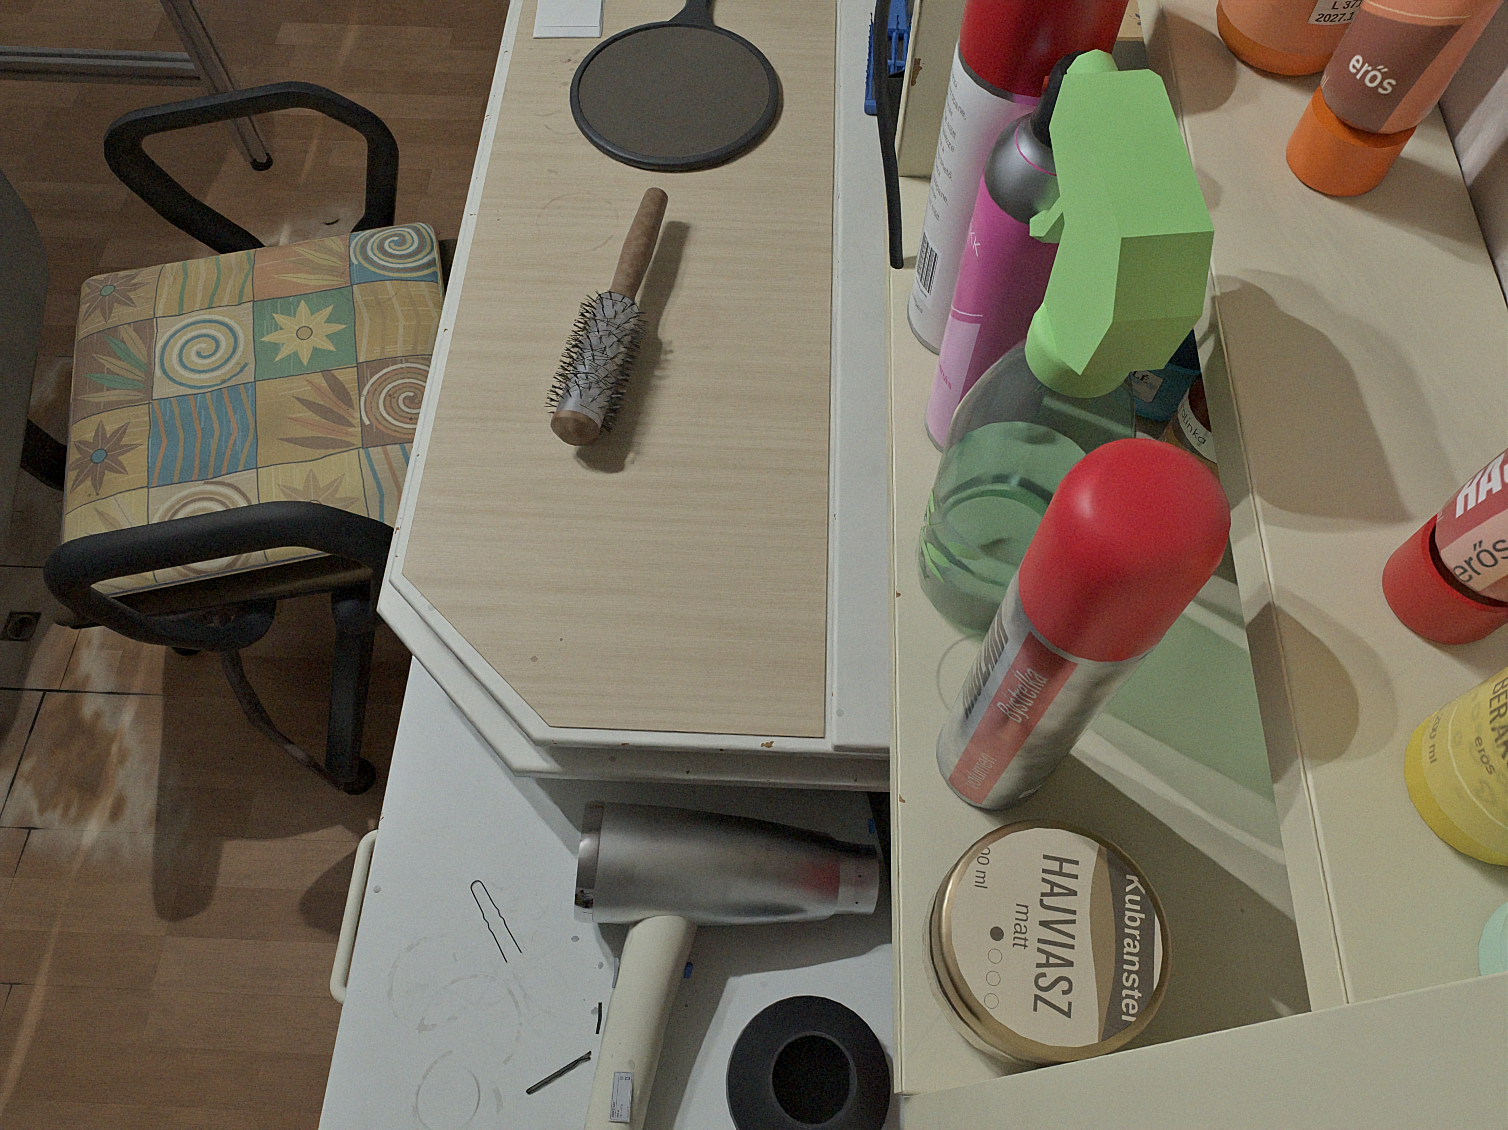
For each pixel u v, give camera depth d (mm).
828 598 778
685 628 765
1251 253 350
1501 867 263
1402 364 330
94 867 1455
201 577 1112
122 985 1389
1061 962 361
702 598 775
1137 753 446
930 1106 343
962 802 436
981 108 411
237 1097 1332
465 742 882
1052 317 332
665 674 749
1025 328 419
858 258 900
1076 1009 355
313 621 1618
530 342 877
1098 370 311
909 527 493
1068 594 278
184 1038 1362
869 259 899
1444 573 298
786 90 1009
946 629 470
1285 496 309
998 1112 246
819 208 943
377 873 835
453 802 860
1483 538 255
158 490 1131
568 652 756
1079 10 367
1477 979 83
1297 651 288
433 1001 794
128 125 1182
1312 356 331
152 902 1435
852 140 961
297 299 1246
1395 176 365
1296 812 275
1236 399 325
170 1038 1362
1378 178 355
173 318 1236
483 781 868
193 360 1208
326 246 1294
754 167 965
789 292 901
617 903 755
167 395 1188
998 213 380
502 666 751
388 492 1135
